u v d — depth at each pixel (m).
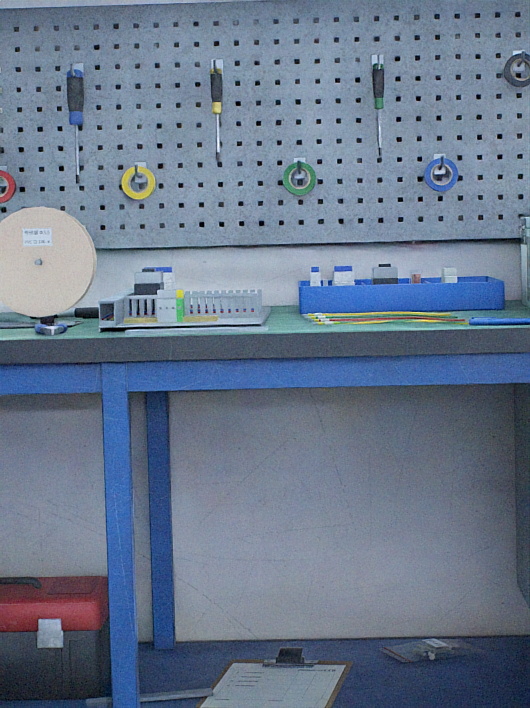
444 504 3.518
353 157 3.417
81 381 2.779
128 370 2.776
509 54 3.392
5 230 3.002
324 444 3.517
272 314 3.187
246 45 3.407
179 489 3.533
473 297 3.137
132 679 2.806
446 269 3.177
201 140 3.424
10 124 3.433
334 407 3.510
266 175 3.425
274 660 3.343
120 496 2.784
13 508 3.547
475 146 3.408
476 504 3.516
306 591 3.541
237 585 3.545
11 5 3.469
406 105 3.406
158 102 3.421
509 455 3.507
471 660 3.322
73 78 3.367
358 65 3.403
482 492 3.514
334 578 3.537
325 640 3.540
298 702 3.055
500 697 3.068
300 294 3.144
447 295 3.138
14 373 2.782
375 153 3.415
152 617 3.556
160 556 3.459
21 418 3.532
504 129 3.403
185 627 3.555
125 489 2.783
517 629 3.533
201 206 3.488
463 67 3.396
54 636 3.101
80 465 3.536
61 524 3.547
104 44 3.415
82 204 3.441
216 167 3.427
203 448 3.525
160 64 3.415
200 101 3.418
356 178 3.420
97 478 3.537
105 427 2.776
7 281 3.008
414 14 3.392
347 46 3.400
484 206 3.416
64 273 3.001
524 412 3.219
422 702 3.050
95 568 3.552
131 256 3.500
